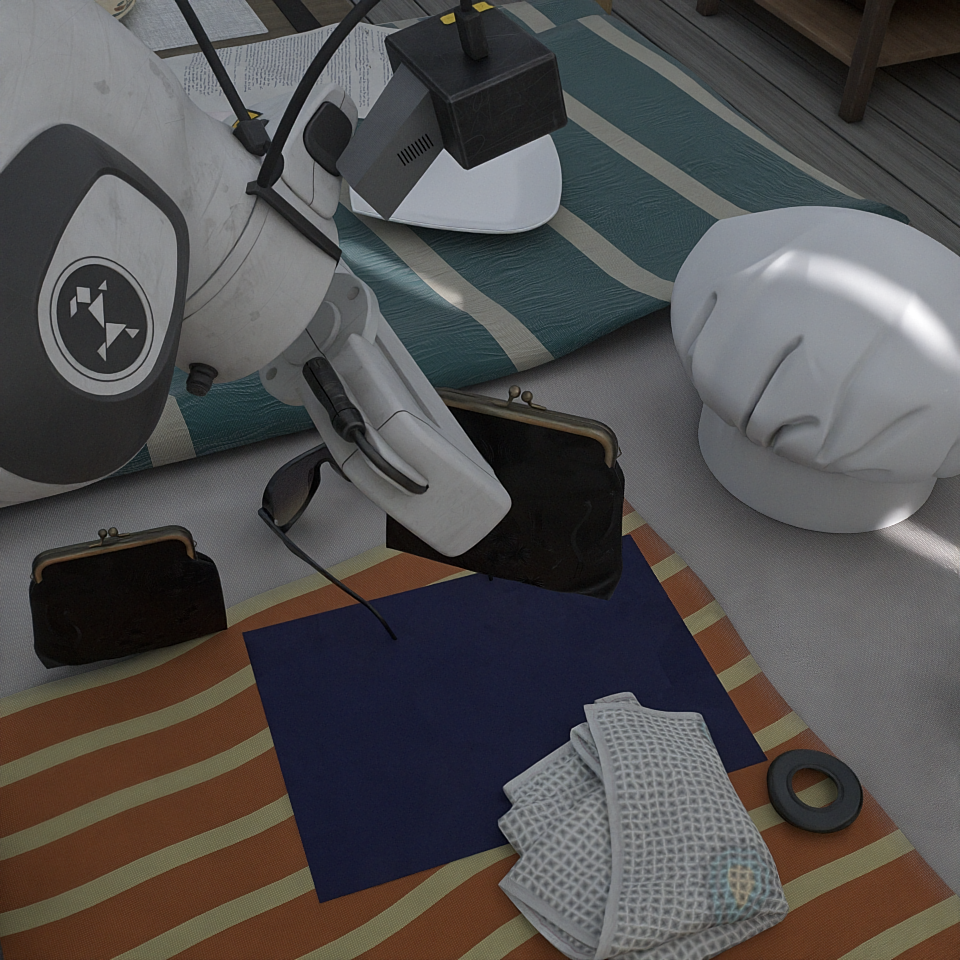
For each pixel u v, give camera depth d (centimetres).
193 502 92.9
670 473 96.9
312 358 46.9
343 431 44.2
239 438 95.5
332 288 52.5
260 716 78.8
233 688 80.3
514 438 57.9
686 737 76.1
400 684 80.9
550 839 70.5
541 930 67.9
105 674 80.7
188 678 80.7
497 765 76.6
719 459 95.1
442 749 77.3
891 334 81.7
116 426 36.3
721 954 68.1
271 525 86.9
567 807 72.7
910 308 81.8
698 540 91.7
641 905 65.7
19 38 36.2
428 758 76.8
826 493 89.8
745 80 270.8
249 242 43.4
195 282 42.9
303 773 75.7
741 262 88.8
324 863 71.4
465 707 79.7
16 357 33.5
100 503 92.5
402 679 81.2
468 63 45.4
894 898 70.8
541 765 76.2
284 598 85.9
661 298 109.6
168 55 171.7
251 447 97.5
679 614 86.0
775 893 67.8
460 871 71.4
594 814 71.5
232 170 43.0
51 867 70.6
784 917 68.2
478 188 124.8
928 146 252.0
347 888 70.3
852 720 80.2
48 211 34.6
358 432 44.3
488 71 44.7
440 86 44.7
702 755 74.5
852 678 82.7
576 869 69.2
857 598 87.9
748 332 85.4
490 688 80.8
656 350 108.3
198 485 94.2
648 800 71.2
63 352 34.5
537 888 69.1
